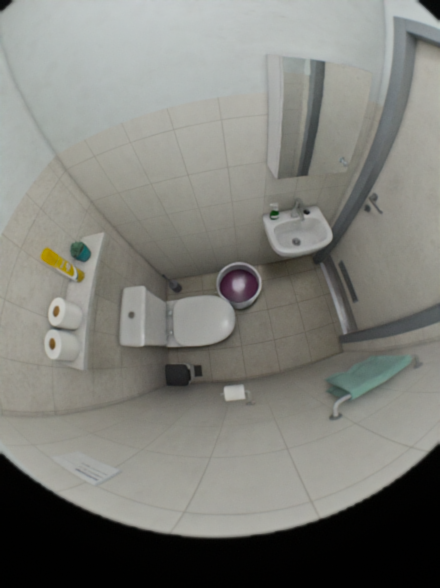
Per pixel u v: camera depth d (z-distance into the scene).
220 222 1.202
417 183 0.505
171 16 0.290
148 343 0.891
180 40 0.374
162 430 0.379
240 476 0.131
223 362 1.346
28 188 0.466
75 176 0.744
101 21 0.235
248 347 1.395
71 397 0.382
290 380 0.895
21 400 0.168
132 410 0.544
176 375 1.088
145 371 1.001
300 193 1.048
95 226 0.914
